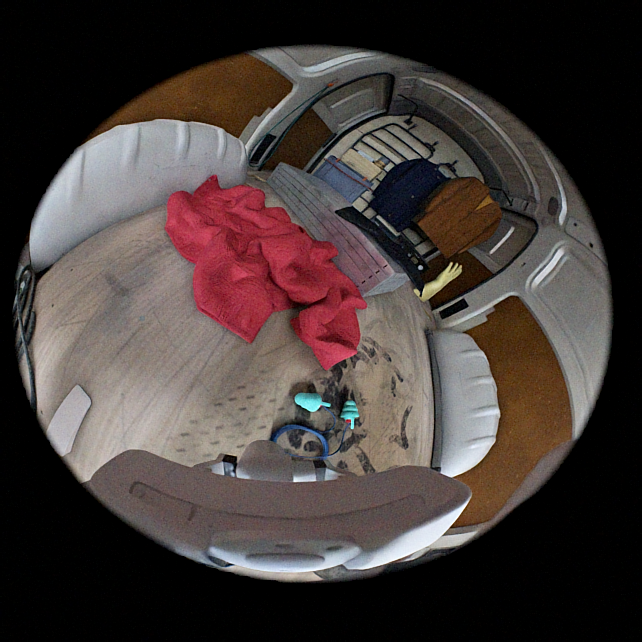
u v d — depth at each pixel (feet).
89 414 0.207
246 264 0.866
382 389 1.206
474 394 1.348
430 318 3.201
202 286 0.721
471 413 1.211
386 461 0.841
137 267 0.622
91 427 0.181
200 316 0.747
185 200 0.773
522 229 1.921
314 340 0.888
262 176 2.325
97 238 0.464
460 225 3.106
